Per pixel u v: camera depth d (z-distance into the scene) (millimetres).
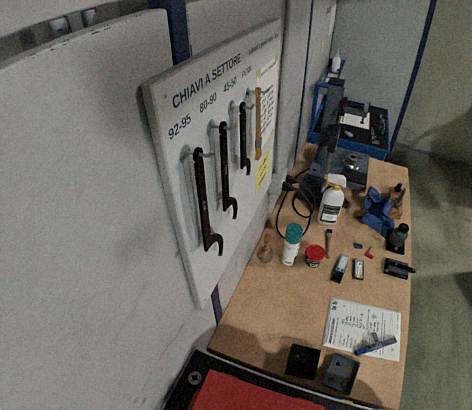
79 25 2890
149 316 518
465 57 2443
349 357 917
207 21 417
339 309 1052
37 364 274
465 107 2792
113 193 346
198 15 389
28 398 264
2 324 224
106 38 256
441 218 2591
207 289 742
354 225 1356
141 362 529
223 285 954
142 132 365
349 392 818
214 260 732
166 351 638
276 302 1085
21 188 221
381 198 1362
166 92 355
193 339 808
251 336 990
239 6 497
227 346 964
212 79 457
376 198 1428
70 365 331
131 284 436
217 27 451
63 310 305
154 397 635
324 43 1666
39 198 243
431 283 2082
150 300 508
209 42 445
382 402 795
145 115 359
